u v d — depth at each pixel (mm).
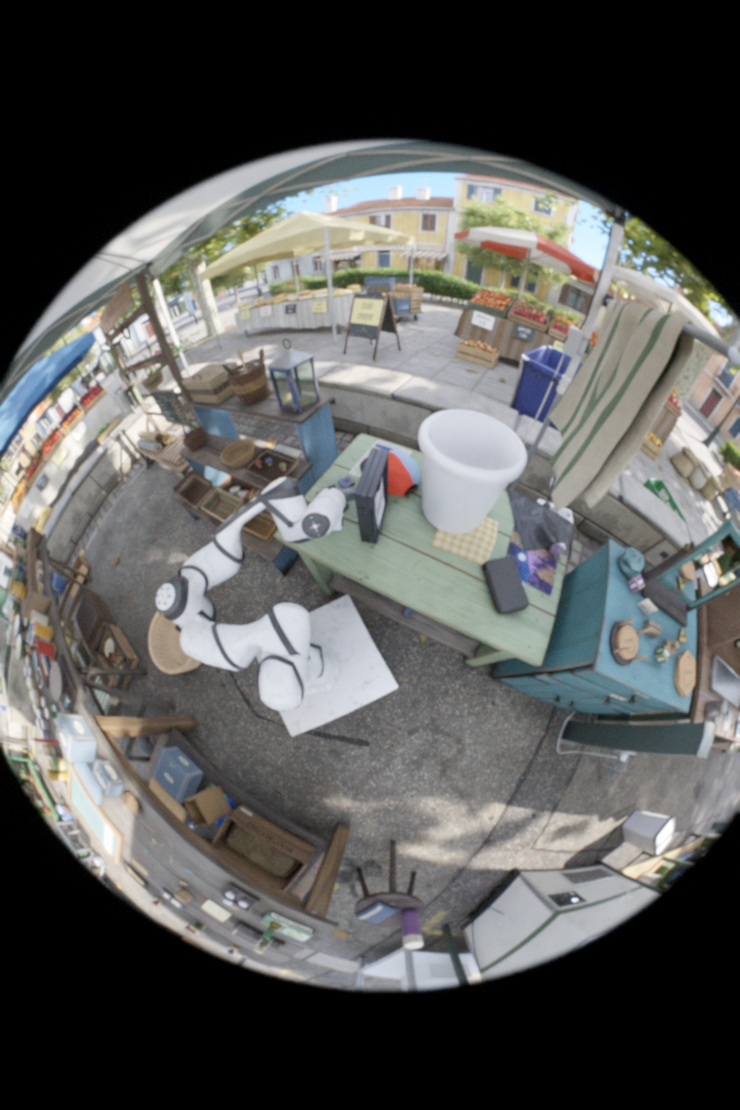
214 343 4191
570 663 646
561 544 796
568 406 632
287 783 1018
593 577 721
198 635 510
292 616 558
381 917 355
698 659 556
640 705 581
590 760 1013
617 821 721
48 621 537
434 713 1215
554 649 785
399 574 824
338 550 856
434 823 932
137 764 883
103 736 406
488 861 769
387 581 814
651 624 523
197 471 1515
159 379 967
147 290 395
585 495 452
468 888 665
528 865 704
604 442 358
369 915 361
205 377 978
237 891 224
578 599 770
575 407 593
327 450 1328
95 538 1658
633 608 575
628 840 548
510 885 564
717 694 427
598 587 668
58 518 1261
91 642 1095
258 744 1104
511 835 849
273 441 2056
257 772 1029
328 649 879
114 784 290
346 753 1117
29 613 424
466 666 1319
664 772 804
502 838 846
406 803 994
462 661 1331
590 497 437
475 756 1105
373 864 796
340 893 659
